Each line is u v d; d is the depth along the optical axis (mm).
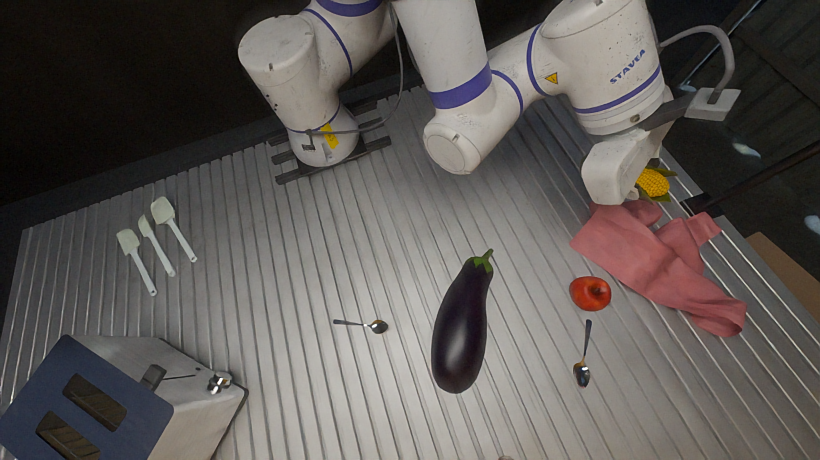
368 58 685
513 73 410
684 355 562
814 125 1318
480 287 576
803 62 1294
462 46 330
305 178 818
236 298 726
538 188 724
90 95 1688
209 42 1621
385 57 1998
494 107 398
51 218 894
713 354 549
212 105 1952
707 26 312
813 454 483
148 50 1573
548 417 558
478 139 394
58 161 1996
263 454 588
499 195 722
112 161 2115
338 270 708
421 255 706
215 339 687
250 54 557
